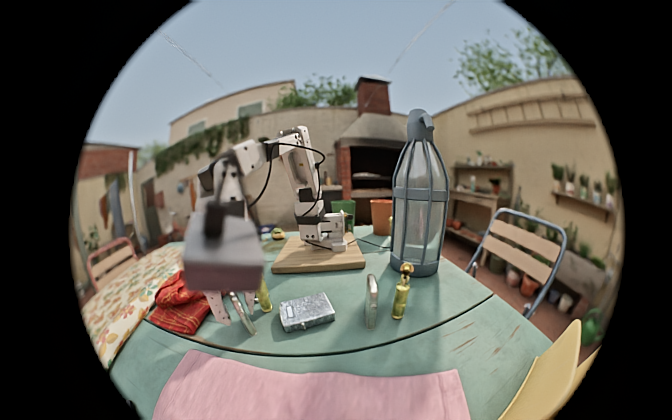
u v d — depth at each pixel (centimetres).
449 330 13.7
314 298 19.7
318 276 27.5
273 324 16.3
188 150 189.8
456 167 195.8
